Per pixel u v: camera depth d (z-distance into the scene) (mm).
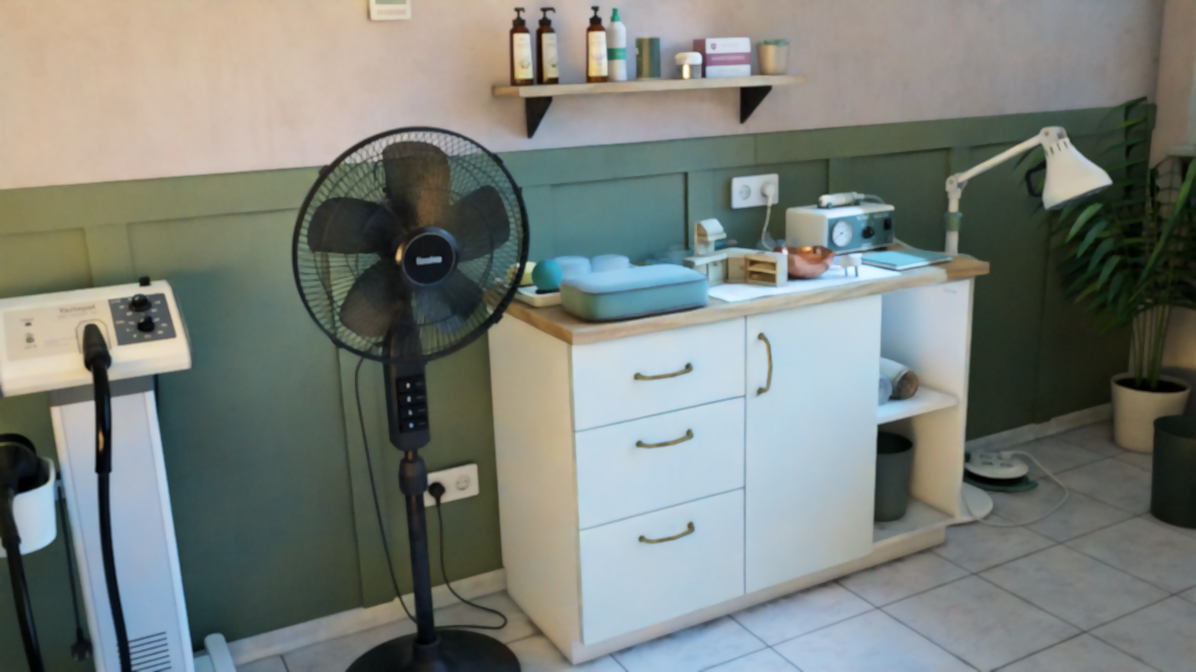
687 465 2286
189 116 2105
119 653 1891
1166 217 3571
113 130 2044
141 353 1832
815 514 2504
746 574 2437
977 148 3188
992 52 3135
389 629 2506
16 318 1844
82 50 1990
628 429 2190
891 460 2713
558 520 2272
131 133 2060
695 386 2251
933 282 2505
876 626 2448
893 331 2888
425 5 2287
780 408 2381
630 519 2242
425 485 2143
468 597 2626
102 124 2033
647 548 2280
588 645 2339
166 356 1846
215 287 2198
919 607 2526
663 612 2340
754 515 2411
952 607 2521
